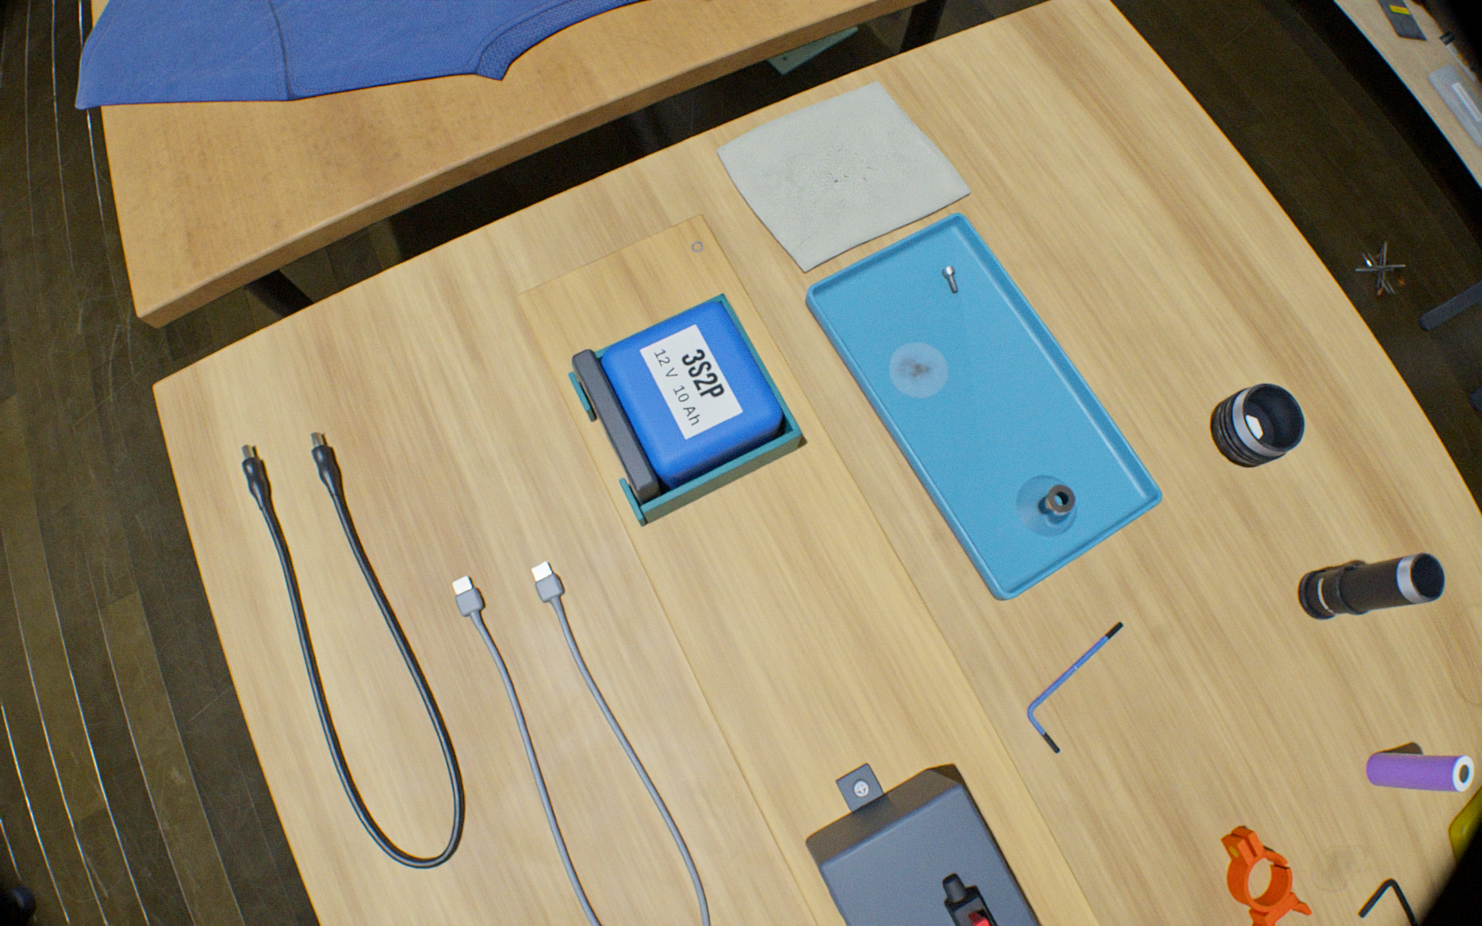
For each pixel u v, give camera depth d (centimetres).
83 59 48.3
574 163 134.8
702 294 41.6
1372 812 34.5
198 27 48.8
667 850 34.5
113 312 126.4
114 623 110.4
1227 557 38.6
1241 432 37.7
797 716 35.2
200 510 39.1
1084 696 36.6
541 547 38.7
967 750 34.8
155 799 102.8
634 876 34.2
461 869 34.2
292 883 100.0
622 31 48.6
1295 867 33.9
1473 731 35.5
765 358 40.5
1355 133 140.0
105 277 128.5
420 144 46.0
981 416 40.6
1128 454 39.1
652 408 34.5
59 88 142.7
